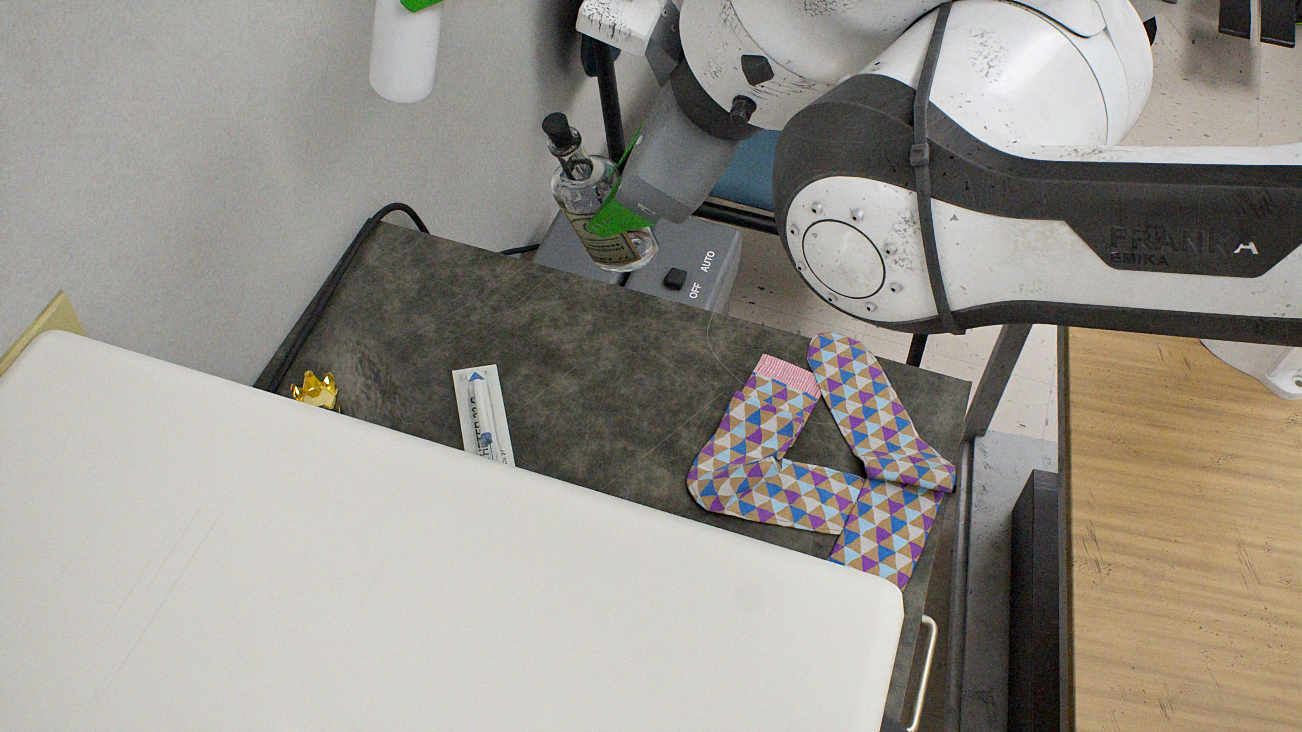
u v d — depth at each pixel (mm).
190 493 498
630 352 1015
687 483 932
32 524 486
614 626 470
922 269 429
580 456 948
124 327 793
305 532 489
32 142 666
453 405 974
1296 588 1024
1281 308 375
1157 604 1009
